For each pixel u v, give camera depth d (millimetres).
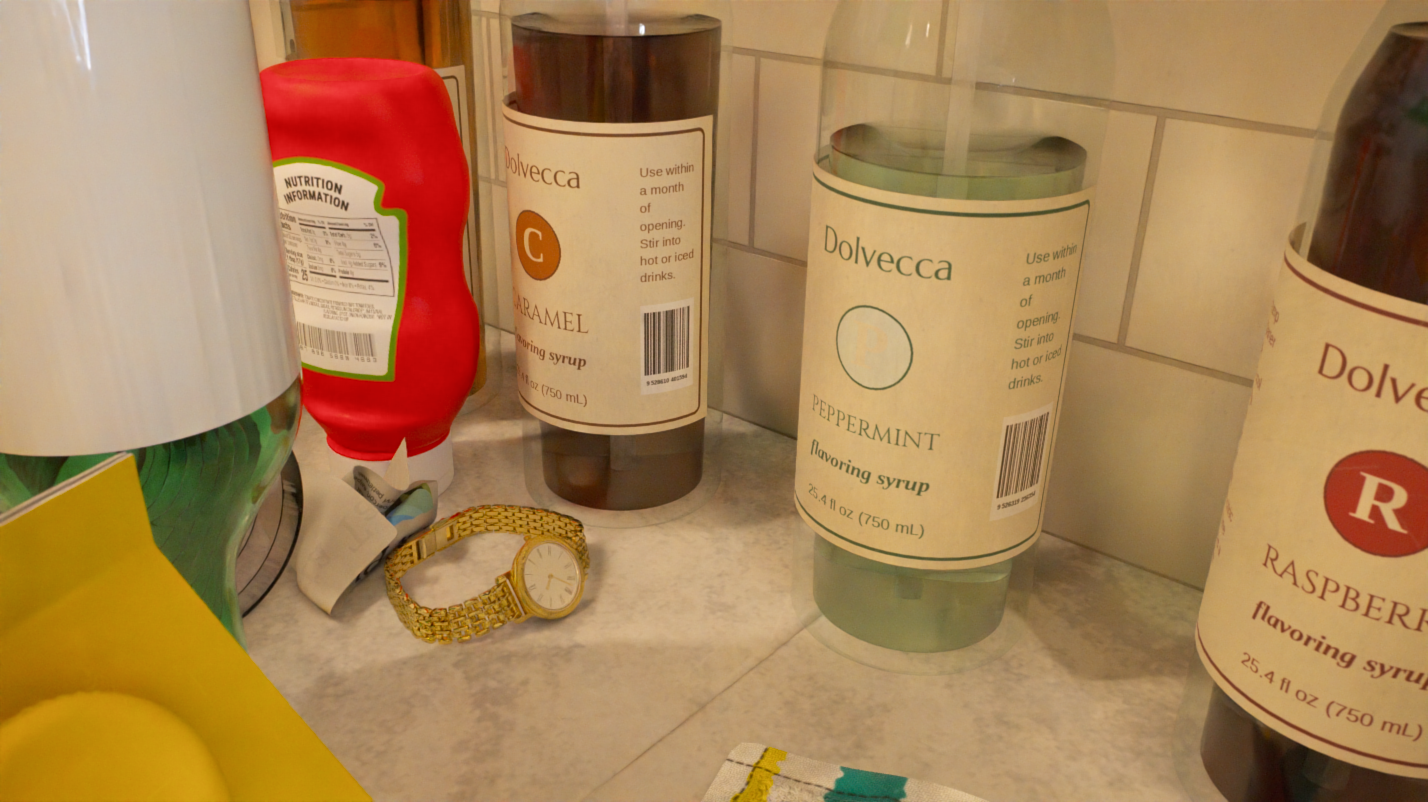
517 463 463
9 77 206
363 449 417
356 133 363
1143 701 339
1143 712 335
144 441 240
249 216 246
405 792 301
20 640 145
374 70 385
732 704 335
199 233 234
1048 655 358
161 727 140
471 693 337
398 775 307
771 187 452
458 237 393
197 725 155
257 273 251
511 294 576
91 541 154
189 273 235
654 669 348
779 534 418
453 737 320
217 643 163
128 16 212
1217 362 363
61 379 230
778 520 427
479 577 390
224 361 247
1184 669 353
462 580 388
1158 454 385
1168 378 375
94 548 154
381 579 388
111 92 214
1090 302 383
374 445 415
